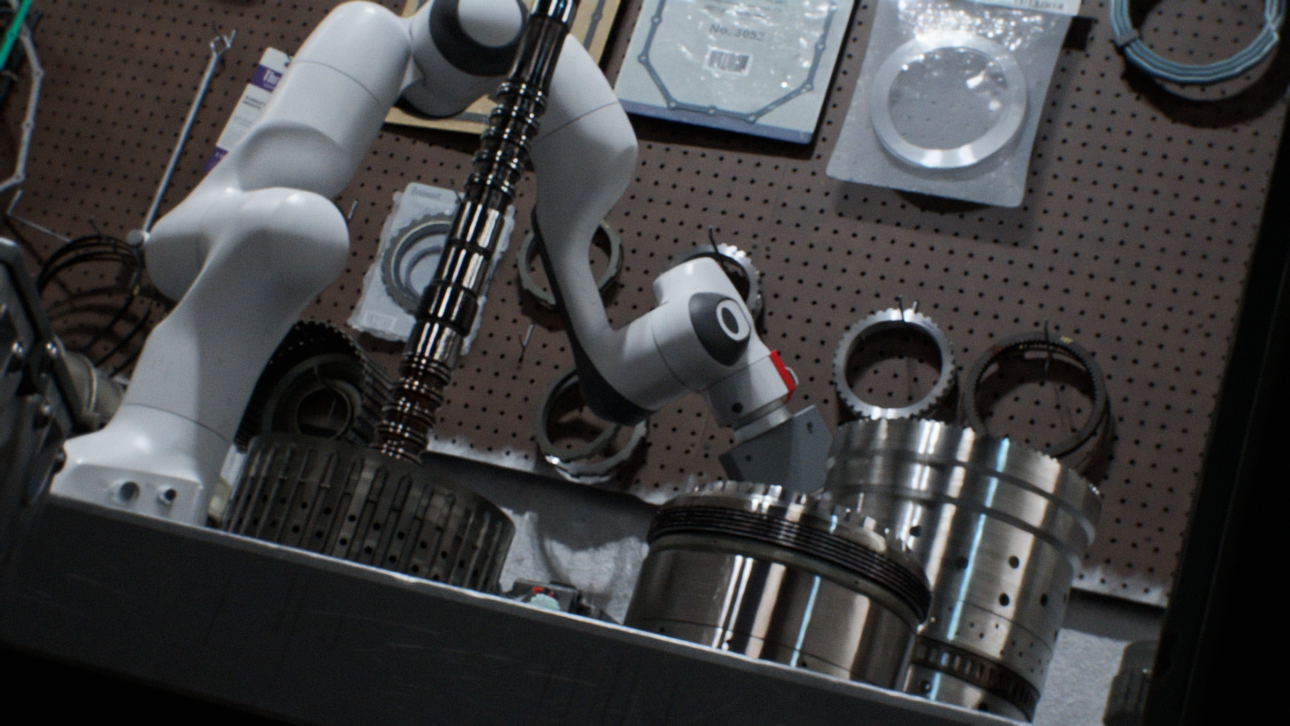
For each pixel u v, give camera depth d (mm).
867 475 2199
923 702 1589
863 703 1599
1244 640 317
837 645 1809
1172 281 2807
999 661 2129
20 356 823
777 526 1828
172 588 1761
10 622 1783
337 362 3027
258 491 1836
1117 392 2768
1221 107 2883
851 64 3032
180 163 3223
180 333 2164
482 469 2961
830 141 2994
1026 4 2966
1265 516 324
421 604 1707
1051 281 2844
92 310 3161
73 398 936
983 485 2156
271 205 2157
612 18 3107
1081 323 2813
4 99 3299
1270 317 293
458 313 1953
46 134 3298
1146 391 2760
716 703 1624
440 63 2335
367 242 3100
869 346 2868
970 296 2862
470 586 1842
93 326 3150
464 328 1959
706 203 3001
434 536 1818
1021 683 2151
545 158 2406
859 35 3047
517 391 2958
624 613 2838
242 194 2217
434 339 1943
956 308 2864
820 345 2884
